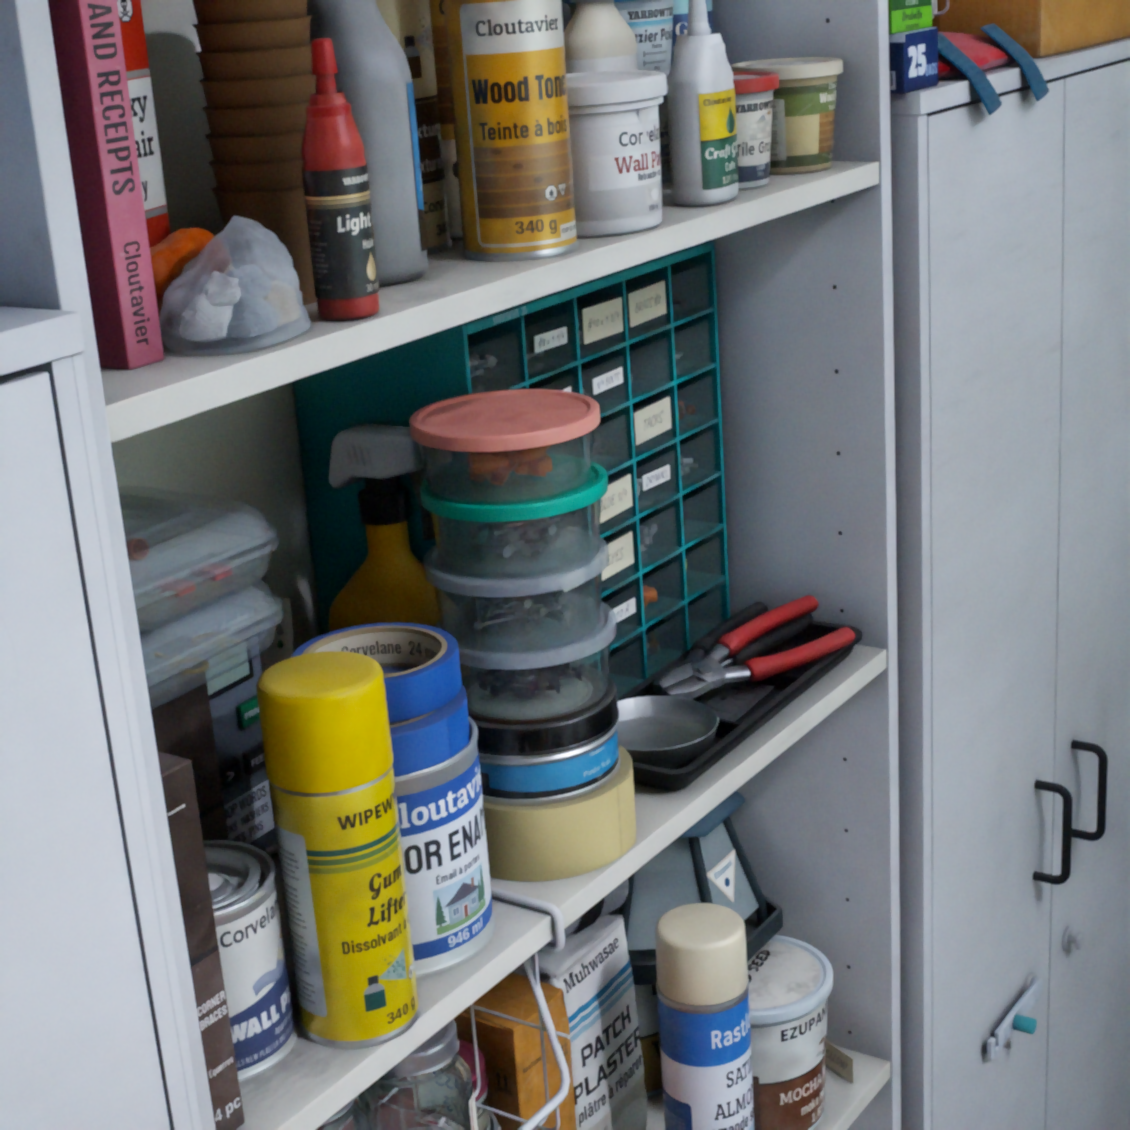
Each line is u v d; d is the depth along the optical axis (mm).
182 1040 828
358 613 1224
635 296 1342
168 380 805
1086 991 1976
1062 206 1615
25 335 704
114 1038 792
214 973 892
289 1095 945
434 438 1072
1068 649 1778
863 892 1544
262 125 913
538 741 1119
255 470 1257
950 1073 1658
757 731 1330
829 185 1280
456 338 1182
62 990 764
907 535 1456
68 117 804
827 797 1535
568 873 1142
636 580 1399
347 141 879
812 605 1432
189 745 1015
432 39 1058
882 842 1518
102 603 756
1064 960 1896
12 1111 749
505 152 1017
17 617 721
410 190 976
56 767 747
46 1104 764
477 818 1053
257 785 1188
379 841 955
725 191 1187
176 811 857
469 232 1046
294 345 858
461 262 1044
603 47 1161
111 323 828
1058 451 1684
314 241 894
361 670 946
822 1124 1504
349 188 883
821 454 1441
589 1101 1396
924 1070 1603
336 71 877
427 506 1105
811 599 1433
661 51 1277
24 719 730
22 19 704
